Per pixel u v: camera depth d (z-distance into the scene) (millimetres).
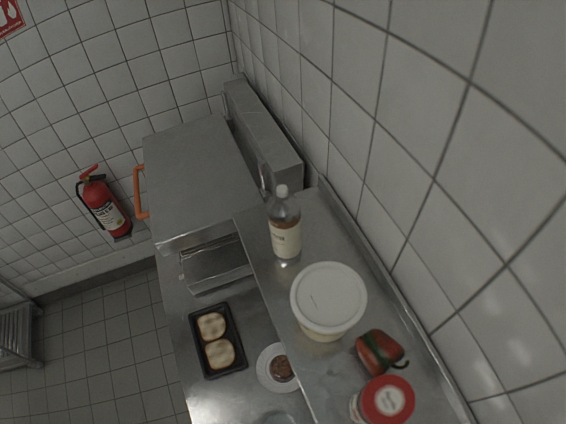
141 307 2076
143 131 1439
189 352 1033
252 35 968
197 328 1086
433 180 400
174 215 926
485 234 329
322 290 528
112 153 1453
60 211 1561
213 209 929
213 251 1175
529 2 169
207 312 1119
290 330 599
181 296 1175
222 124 1202
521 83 217
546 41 173
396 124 436
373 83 451
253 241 739
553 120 198
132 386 1721
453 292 424
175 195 979
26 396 1621
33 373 1740
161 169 1065
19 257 1652
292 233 609
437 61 311
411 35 329
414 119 392
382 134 483
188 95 1395
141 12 1028
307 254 706
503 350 335
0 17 752
